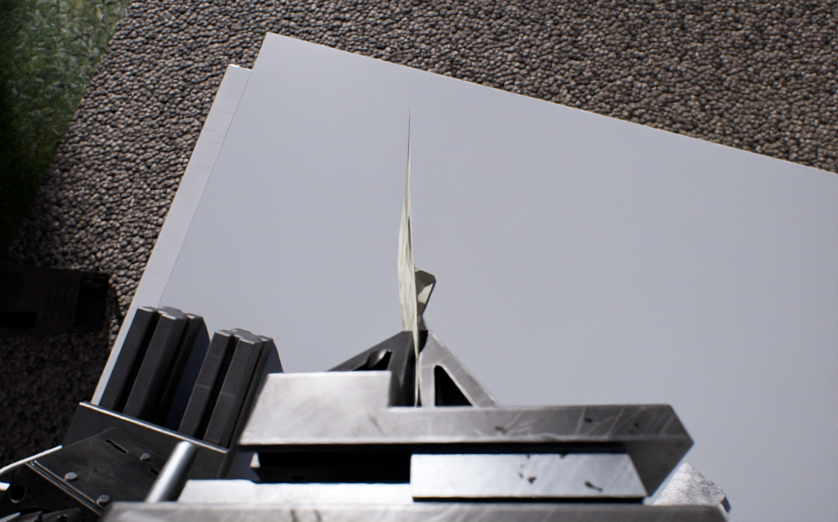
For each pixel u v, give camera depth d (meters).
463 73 1.176
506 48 1.186
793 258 0.341
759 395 0.323
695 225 0.348
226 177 0.368
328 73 0.384
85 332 1.011
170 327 0.305
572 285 0.342
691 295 0.338
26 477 0.221
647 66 1.163
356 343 0.339
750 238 0.345
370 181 0.364
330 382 0.076
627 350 0.332
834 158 1.100
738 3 1.191
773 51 1.161
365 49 1.199
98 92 1.198
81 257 1.110
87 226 1.125
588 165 0.360
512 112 0.371
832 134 1.112
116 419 0.289
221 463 0.281
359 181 0.364
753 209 0.349
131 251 1.109
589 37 1.185
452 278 0.346
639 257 0.345
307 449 0.067
